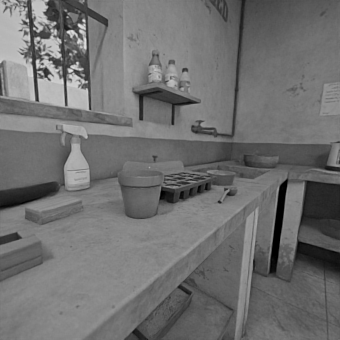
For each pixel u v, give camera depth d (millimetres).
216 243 399
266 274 1464
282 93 1761
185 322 785
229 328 876
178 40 1172
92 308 196
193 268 326
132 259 279
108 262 271
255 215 892
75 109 734
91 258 279
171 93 940
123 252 296
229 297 859
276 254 1783
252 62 1890
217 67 1620
